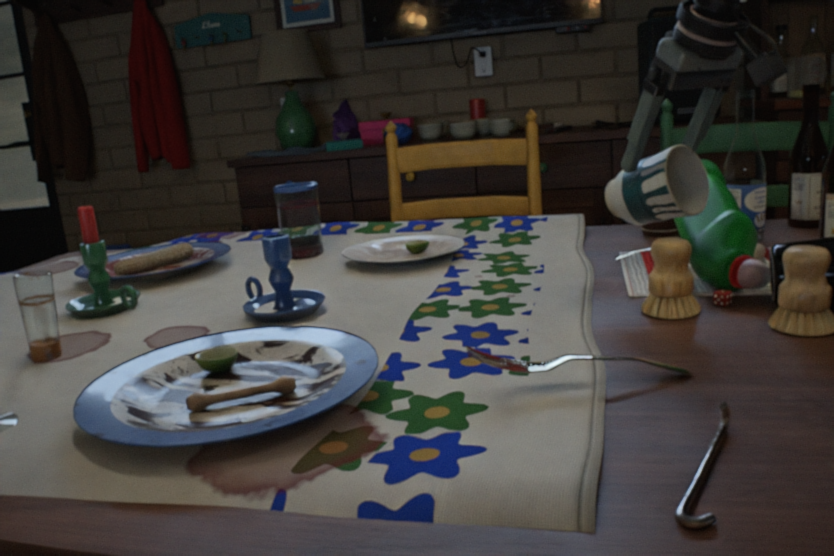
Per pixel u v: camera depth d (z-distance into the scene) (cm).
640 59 250.9
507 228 122.3
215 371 66.2
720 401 52.8
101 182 338.6
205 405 58.1
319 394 56.5
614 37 268.4
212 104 314.7
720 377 57.1
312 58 273.9
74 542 42.1
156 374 65.5
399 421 54.8
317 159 259.4
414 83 291.1
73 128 320.9
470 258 108.3
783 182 223.7
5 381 72.0
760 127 152.1
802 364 57.8
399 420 55.0
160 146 314.9
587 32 270.2
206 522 43.2
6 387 70.1
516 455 46.8
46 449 54.0
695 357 61.8
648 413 52.2
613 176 238.2
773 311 71.5
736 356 61.0
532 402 55.8
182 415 57.7
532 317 77.0
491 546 38.4
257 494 45.4
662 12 261.9
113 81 323.3
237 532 41.9
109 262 123.2
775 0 249.1
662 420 50.8
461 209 177.0
